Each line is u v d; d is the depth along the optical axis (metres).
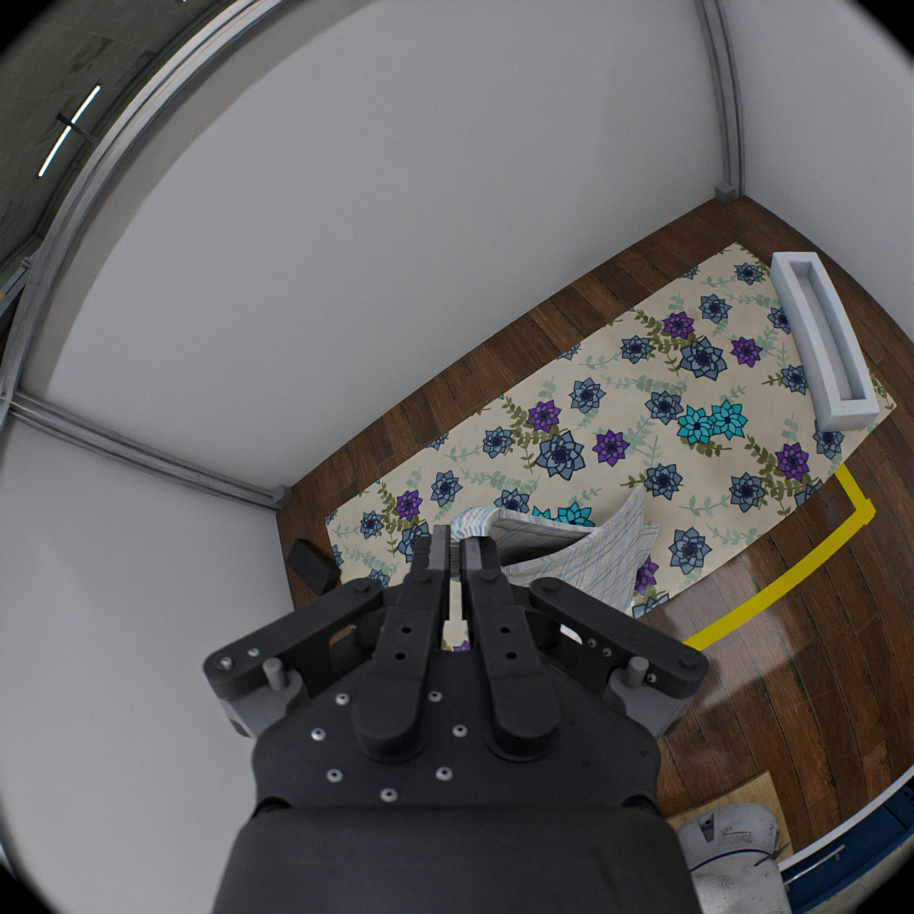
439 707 0.071
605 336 0.680
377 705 0.062
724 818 0.283
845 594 0.348
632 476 0.581
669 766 0.396
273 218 0.444
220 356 0.585
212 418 0.681
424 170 0.468
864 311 0.415
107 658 0.385
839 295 0.451
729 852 0.213
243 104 0.291
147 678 0.429
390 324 0.687
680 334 0.608
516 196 0.551
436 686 0.077
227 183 0.371
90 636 0.378
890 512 0.333
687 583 0.488
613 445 0.612
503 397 0.744
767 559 0.437
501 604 0.105
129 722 0.350
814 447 0.437
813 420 0.447
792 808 0.250
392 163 0.444
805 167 0.374
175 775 0.352
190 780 0.367
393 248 0.563
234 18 0.173
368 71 0.316
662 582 0.508
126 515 0.562
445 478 0.748
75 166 2.249
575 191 0.569
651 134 0.487
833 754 0.255
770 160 0.448
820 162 0.329
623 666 0.085
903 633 0.258
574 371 0.689
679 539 0.516
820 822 0.200
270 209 0.431
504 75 0.365
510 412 0.726
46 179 1.813
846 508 0.384
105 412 0.538
